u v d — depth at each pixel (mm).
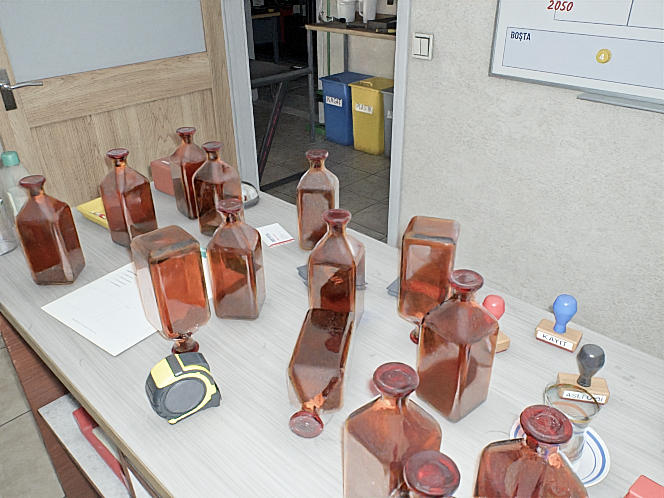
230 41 2684
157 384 645
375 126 4131
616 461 622
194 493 593
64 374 763
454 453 635
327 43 4507
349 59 4524
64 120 2219
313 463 626
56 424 1264
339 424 676
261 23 5823
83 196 2386
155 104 2488
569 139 1650
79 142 2294
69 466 1429
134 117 2435
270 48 8262
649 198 1553
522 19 1603
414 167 2107
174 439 658
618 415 682
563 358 776
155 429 672
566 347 784
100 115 2320
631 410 689
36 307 900
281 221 1165
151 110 2483
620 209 1621
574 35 1520
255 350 800
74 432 1243
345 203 3486
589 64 1521
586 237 1727
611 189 1618
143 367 770
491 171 1878
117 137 2409
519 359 776
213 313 880
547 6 1541
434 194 2088
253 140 3016
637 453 631
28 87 2069
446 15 1779
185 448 646
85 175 2361
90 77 2224
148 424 679
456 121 1901
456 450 639
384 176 3874
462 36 1768
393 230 2292
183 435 663
